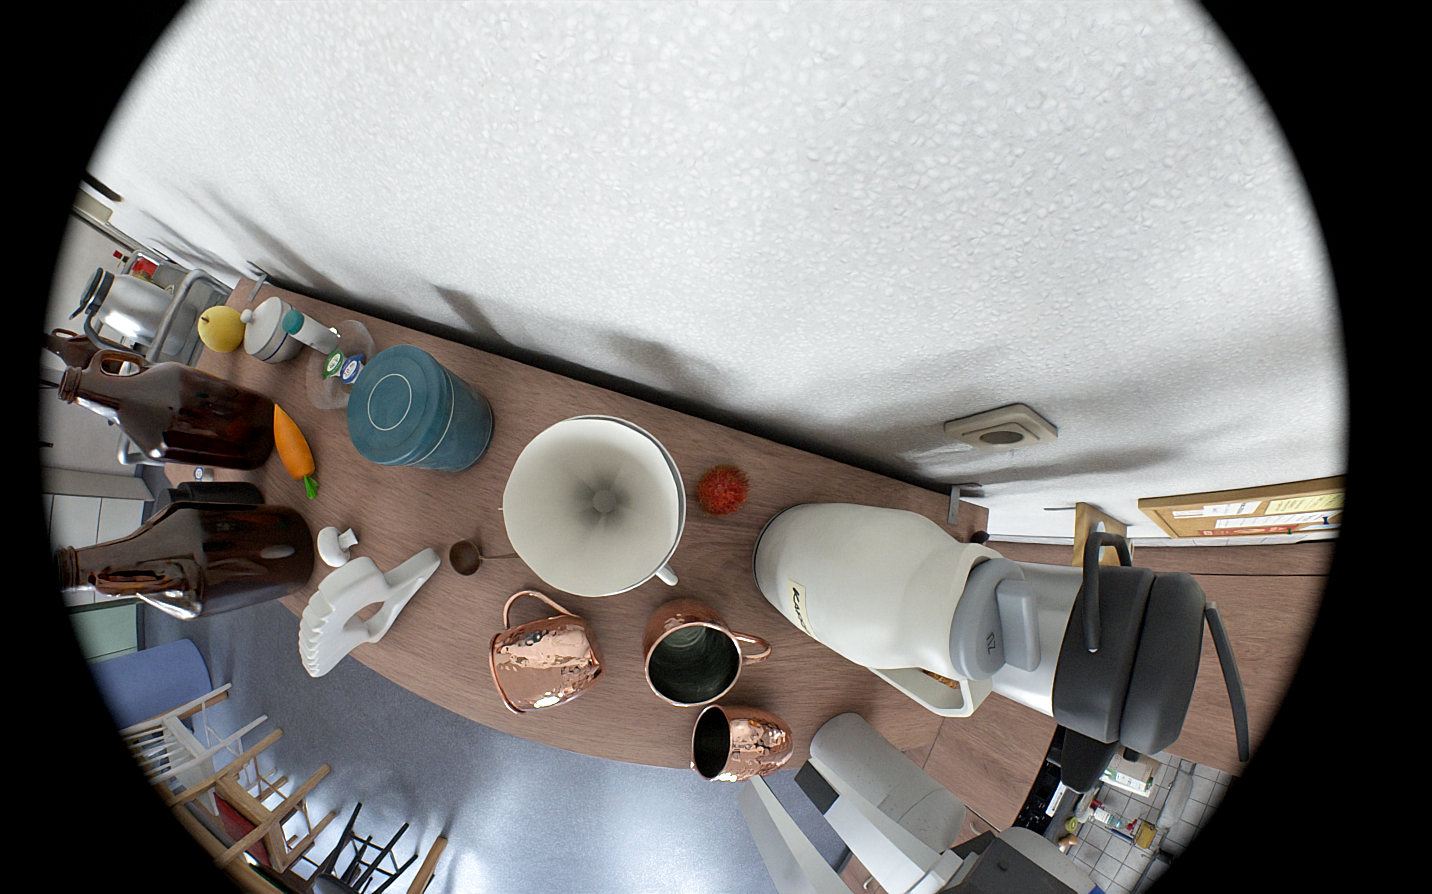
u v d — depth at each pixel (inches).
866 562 7.13
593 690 10.86
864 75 2.09
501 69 2.55
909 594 5.80
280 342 9.19
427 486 11.51
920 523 7.45
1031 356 4.89
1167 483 5.80
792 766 11.07
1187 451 3.81
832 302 6.05
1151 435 4.45
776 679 12.27
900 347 6.61
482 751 30.90
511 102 3.08
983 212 2.95
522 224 5.86
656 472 9.33
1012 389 6.19
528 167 4.33
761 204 4.35
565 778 32.38
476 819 25.56
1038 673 5.49
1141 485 7.07
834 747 10.26
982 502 18.98
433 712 30.98
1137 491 7.72
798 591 8.95
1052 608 6.24
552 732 9.91
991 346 5.25
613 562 8.97
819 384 9.77
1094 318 3.20
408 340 12.64
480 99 2.98
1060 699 4.35
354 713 26.26
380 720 27.53
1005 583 4.27
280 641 25.05
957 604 4.73
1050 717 19.79
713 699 8.50
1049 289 3.35
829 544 8.66
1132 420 4.53
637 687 11.23
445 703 9.17
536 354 14.40
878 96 2.26
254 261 9.19
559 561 8.44
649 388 14.93
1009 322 4.44
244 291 10.19
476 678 9.91
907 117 2.34
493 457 12.43
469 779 28.40
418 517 11.11
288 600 8.03
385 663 8.93
